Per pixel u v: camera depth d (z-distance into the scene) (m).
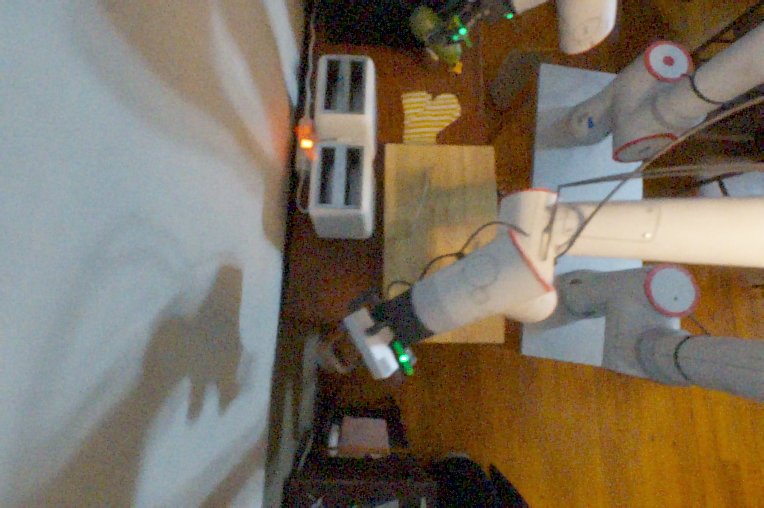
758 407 1.562
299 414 0.910
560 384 1.556
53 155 0.173
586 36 0.450
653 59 0.597
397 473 0.823
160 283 0.268
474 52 0.760
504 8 0.444
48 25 0.168
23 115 0.157
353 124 0.547
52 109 0.172
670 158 1.786
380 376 0.310
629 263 0.746
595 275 0.658
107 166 0.209
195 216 0.318
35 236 0.165
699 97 0.503
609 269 0.742
